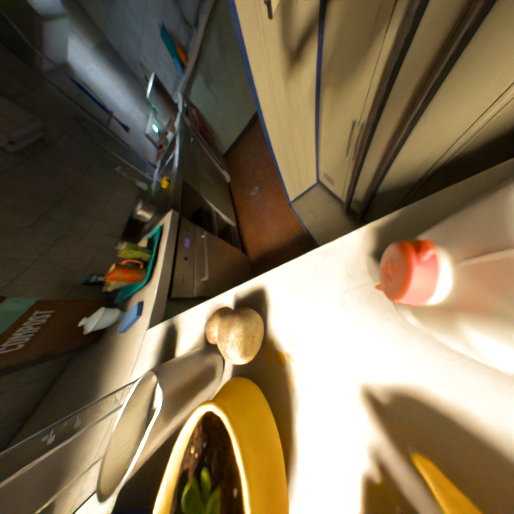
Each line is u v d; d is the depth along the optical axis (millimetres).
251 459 116
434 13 371
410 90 421
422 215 153
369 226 174
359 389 136
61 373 637
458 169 474
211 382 201
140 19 2132
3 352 486
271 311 209
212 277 789
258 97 645
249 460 114
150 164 1518
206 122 2399
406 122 419
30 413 594
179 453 145
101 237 902
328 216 972
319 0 567
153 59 2284
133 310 488
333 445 138
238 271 1105
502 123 382
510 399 110
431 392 120
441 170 449
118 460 162
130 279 560
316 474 141
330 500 135
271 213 1549
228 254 1089
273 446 131
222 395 152
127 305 593
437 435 117
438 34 371
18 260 691
